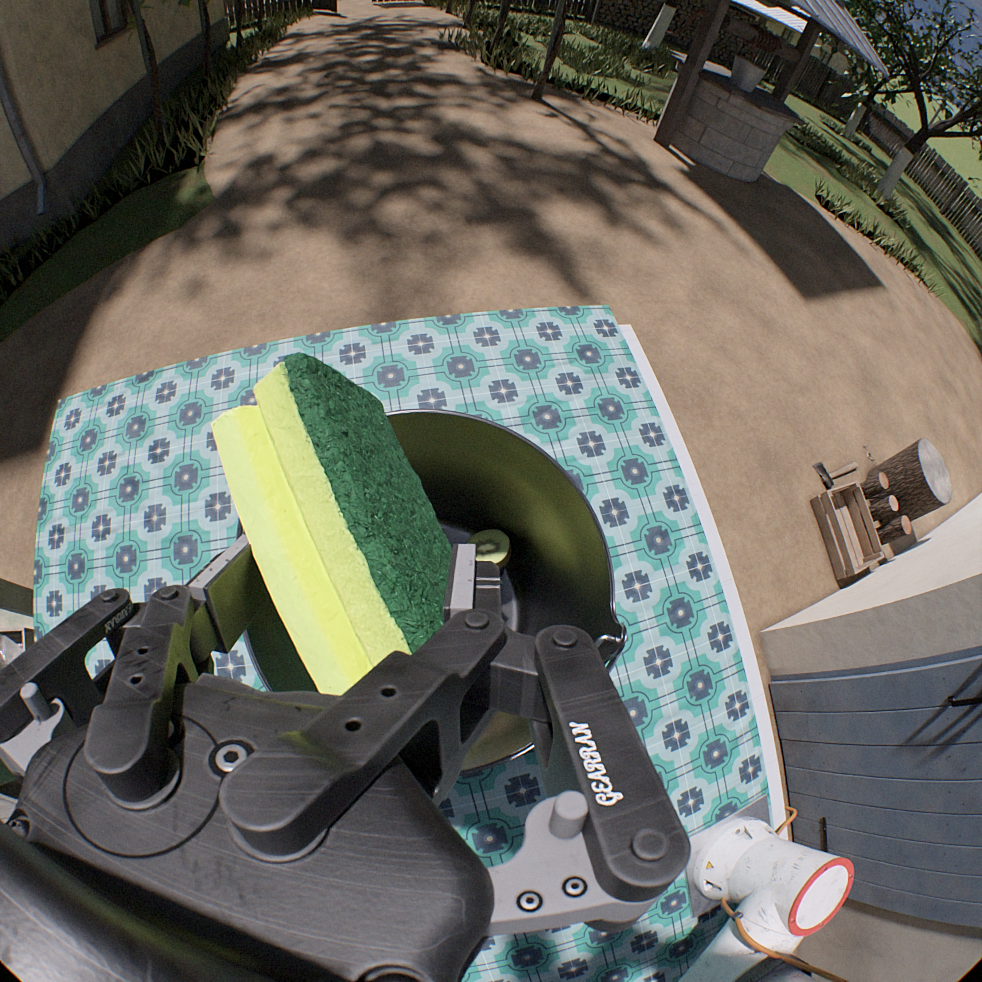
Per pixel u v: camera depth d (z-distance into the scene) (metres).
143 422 0.615
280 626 0.393
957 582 0.667
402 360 0.719
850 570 1.521
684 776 0.514
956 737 0.567
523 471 0.461
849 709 0.989
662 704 0.555
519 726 0.368
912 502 1.550
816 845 0.991
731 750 0.533
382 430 0.167
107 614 0.080
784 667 1.337
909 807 0.648
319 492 0.121
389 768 0.058
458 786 0.485
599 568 0.410
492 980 0.353
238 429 0.132
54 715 0.053
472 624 0.090
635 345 0.805
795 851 0.339
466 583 0.111
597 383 0.751
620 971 0.366
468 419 0.431
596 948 0.388
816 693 1.144
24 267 1.811
